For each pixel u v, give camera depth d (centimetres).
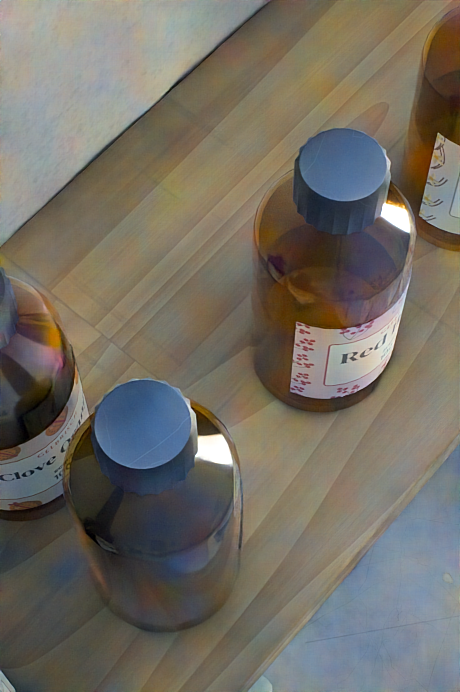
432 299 46.6
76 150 48.0
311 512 43.1
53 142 46.3
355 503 43.2
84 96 46.1
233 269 47.1
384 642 81.3
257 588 42.0
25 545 42.6
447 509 85.1
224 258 47.3
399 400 44.9
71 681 40.7
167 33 48.0
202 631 41.4
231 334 46.0
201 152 49.3
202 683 40.6
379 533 43.8
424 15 52.2
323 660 80.8
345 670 80.5
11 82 41.9
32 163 46.1
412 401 44.8
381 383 45.1
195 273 47.0
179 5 47.4
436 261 47.2
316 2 52.5
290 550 42.5
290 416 44.6
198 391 45.0
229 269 47.1
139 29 46.2
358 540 42.7
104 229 47.8
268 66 51.1
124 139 49.6
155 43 47.7
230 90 50.6
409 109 50.2
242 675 40.7
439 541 84.2
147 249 47.5
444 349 45.7
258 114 50.1
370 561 83.6
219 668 40.8
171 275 47.0
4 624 41.4
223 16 50.7
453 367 45.4
